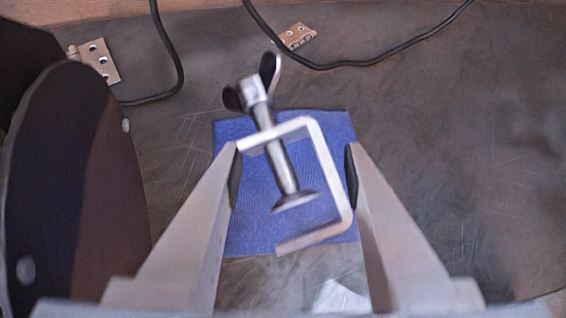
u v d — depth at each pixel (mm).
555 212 397
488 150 428
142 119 414
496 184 408
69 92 156
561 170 424
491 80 480
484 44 511
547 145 439
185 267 110
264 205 378
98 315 78
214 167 161
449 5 543
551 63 508
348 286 348
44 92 132
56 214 133
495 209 394
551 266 367
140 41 467
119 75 440
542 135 445
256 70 456
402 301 95
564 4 599
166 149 399
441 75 475
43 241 120
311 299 340
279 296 340
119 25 478
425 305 93
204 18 492
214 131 412
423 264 111
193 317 80
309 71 461
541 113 462
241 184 386
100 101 196
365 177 155
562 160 431
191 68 451
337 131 423
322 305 339
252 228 366
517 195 404
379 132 428
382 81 463
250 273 347
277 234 365
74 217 149
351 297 343
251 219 370
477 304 93
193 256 114
